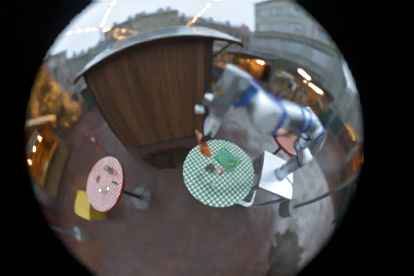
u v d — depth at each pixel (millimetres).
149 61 1044
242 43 909
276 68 1726
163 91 1493
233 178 775
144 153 2188
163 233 1071
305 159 375
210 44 1014
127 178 1733
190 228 1165
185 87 1541
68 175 1324
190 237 1047
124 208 1281
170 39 866
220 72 6496
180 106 1809
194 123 2232
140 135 2078
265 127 218
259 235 883
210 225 1190
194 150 988
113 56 745
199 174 819
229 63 7506
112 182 696
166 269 515
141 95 1420
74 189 1123
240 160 890
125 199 1415
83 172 1604
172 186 1689
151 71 1174
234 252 755
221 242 944
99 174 745
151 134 2151
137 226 1086
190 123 2204
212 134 433
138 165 1968
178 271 508
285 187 591
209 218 1279
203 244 946
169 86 1455
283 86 1694
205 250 859
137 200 1420
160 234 1052
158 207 1401
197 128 2380
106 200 572
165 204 1450
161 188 1654
